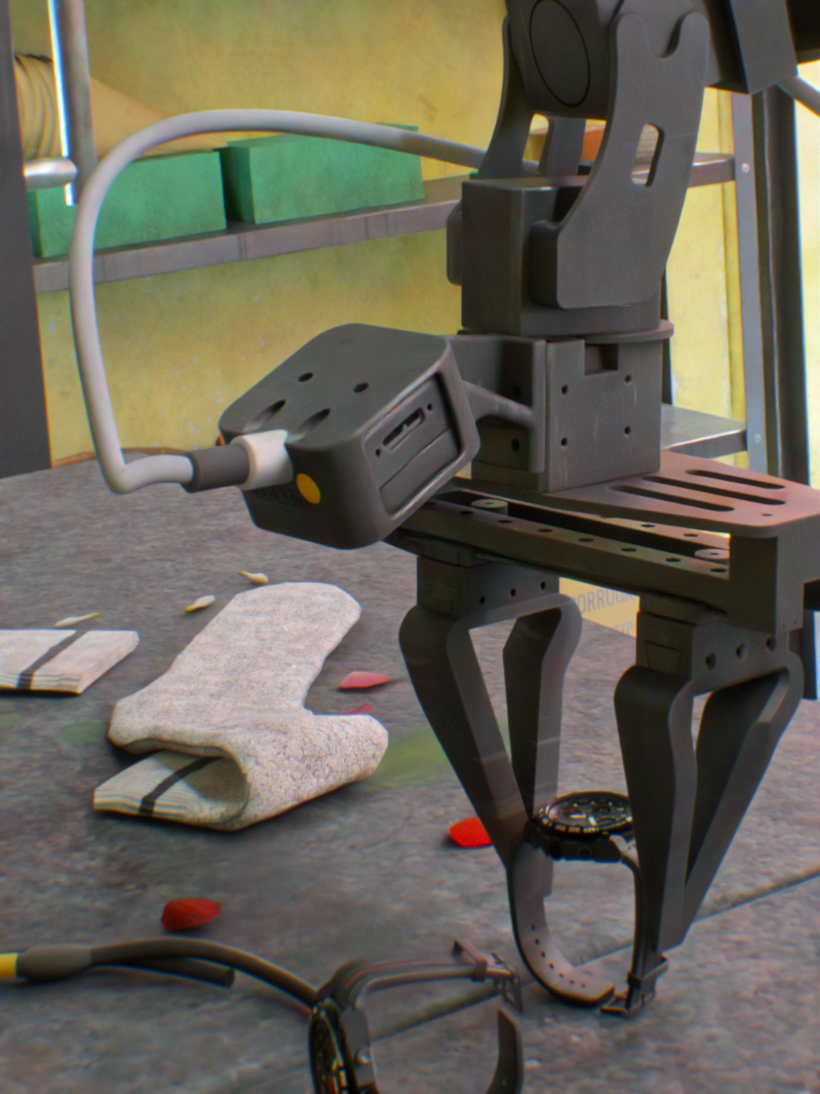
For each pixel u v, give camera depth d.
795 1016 0.619
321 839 0.762
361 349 0.559
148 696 0.889
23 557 1.142
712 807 0.609
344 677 0.924
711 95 3.276
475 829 0.752
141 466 0.506
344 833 0.766
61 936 0.703
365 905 0.709
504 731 0.849
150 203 2.634
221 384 2.901
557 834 0.616
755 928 0.673
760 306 3.347
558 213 0.586
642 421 0.608
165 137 0.598
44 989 0.669
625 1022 0.622
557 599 0.659
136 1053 0.626
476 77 3.060
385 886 0.722
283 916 0.706
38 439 1.520
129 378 2.832
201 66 2.842
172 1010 0.650
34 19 2.719
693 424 3.115
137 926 0.706
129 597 1.059
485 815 0.647
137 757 0.852
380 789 0.802
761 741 0.604
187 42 2.828
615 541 0.606
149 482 0.508
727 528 0.556
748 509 0.569
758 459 3.082
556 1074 0.598
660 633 0.582
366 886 0.723
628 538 0.623
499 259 0.587
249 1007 0.648
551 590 0.657
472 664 0.635
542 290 0.579
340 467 0.525
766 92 3.325
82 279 0.545
